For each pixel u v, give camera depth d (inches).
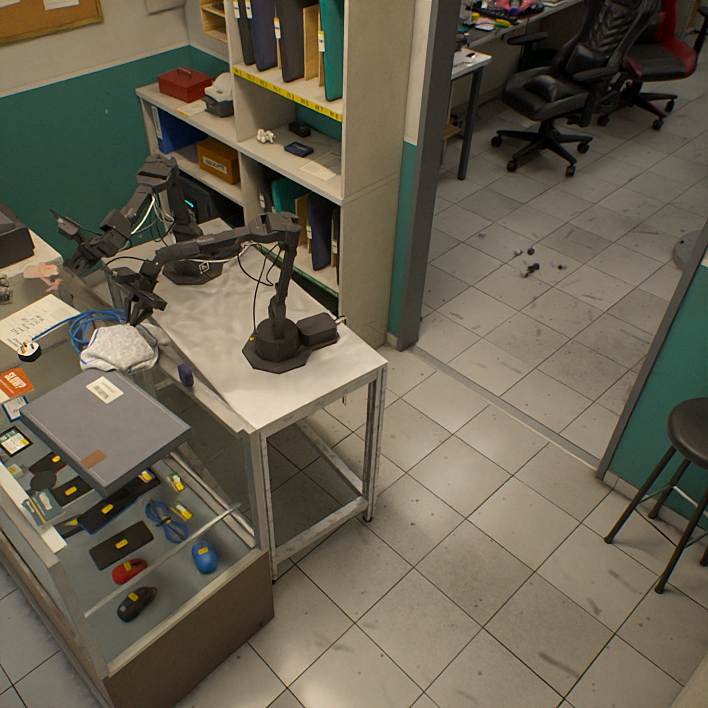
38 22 114.90
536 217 166.53
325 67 95.22
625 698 86.26
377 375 82.92
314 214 113.81
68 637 78.00
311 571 98.11
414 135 104.54
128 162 138.83
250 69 106.97
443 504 106.38
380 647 90.38
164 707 83.80
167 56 133.62
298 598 95.18
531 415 119.87
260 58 104.81
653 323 137.74
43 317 79.82
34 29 114.99
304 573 97.98
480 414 120.01
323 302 134.63
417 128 103.49
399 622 92.77
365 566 98.69
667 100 213.18
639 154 188.76
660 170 182.26
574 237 160.14
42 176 128.19
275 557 92.80
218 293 92.33
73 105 125.73
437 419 119.15
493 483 109.31
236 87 110.63
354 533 102.60
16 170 124.45
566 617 93.51
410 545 101.17
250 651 89.98
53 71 120.62
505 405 121.39
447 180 179.86
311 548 100.78
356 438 116.01
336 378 80.48
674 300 86.41
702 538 101.14
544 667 88.74
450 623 92.72
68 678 87.82
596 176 180.50
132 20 125.75
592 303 142.43
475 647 90.45
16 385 71.42
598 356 130.80
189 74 127.77
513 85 179.63
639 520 104.60
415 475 110.38
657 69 189.32
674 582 97.41
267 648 90.24
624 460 104.91
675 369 91.36
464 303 142.61
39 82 119.85
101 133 131.94
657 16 196.45
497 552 100.43
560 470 111.25
